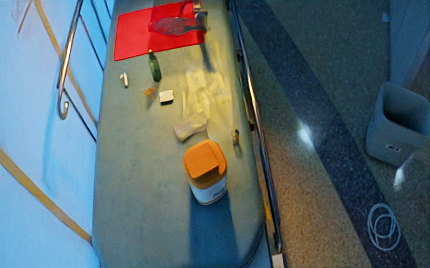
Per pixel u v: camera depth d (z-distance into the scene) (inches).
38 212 38.09
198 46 56.66
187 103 50.73
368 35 96.98
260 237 41.25
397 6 91.11
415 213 67.08
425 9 60.72
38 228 37.32
